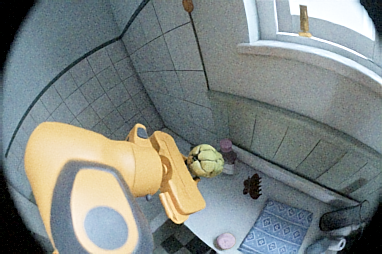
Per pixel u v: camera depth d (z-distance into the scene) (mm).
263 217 255
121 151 118
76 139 72
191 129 701
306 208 210
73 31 298
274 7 146
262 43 171
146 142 175
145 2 242
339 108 111
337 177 142
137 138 166
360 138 73
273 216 243
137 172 119
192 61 328
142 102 900
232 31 195
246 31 175
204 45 269
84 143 78
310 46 138
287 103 211
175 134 1036
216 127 476
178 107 626
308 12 101
